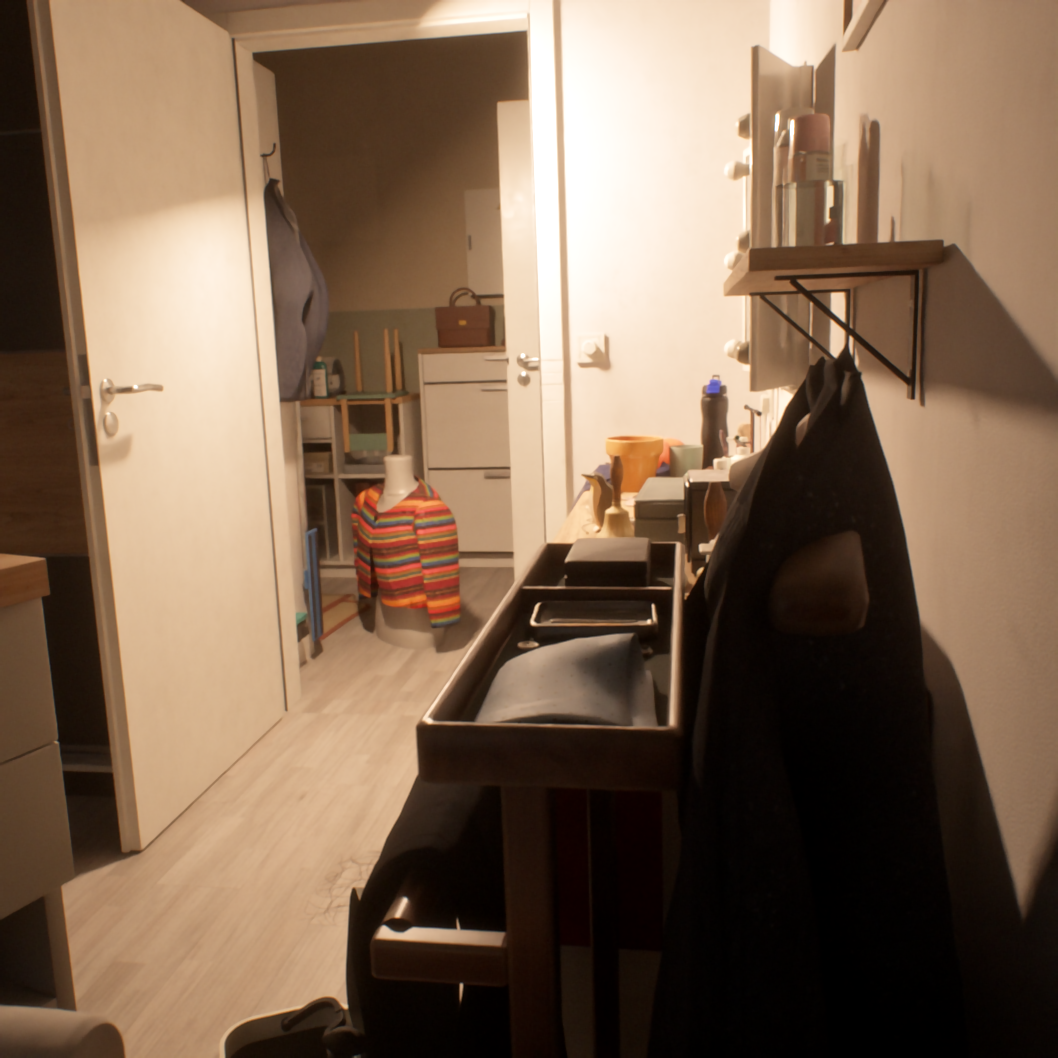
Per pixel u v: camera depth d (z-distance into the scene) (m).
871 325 1.211
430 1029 0.724
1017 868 0.684
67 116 2.049
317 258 5.130
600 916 0.912
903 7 1.023
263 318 3.009
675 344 2.785
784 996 0.419
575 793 0.934
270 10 2.780
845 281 1.113
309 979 1.825
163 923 2.020
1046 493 0.625
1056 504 0.609
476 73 4.851
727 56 2.635
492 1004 0.610
